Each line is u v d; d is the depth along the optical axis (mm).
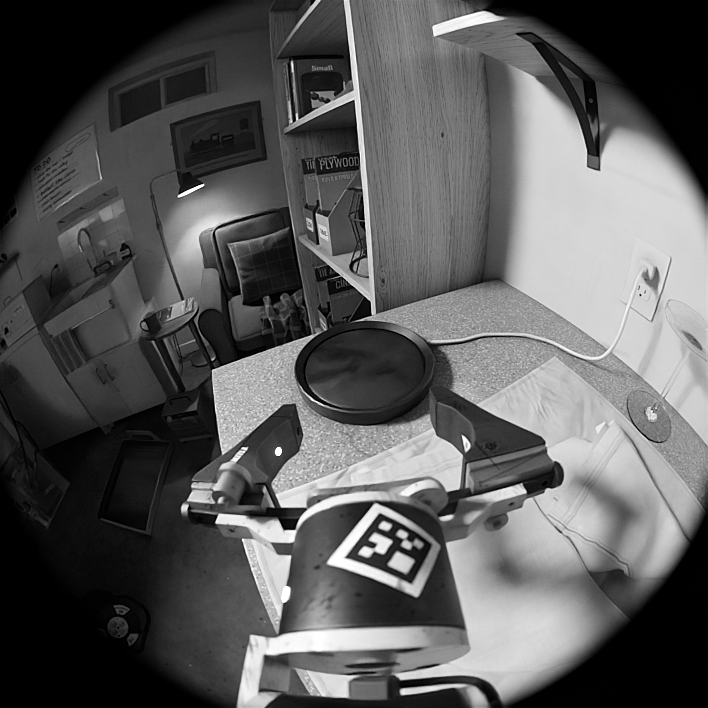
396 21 238
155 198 1369
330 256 786
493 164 477
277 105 686
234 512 112
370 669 51
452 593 60
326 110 453
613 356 374
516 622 136
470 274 625
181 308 1434
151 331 1246
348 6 202
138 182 1243
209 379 1806
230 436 329
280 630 52
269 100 1318
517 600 153
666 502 165
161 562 853
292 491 271
